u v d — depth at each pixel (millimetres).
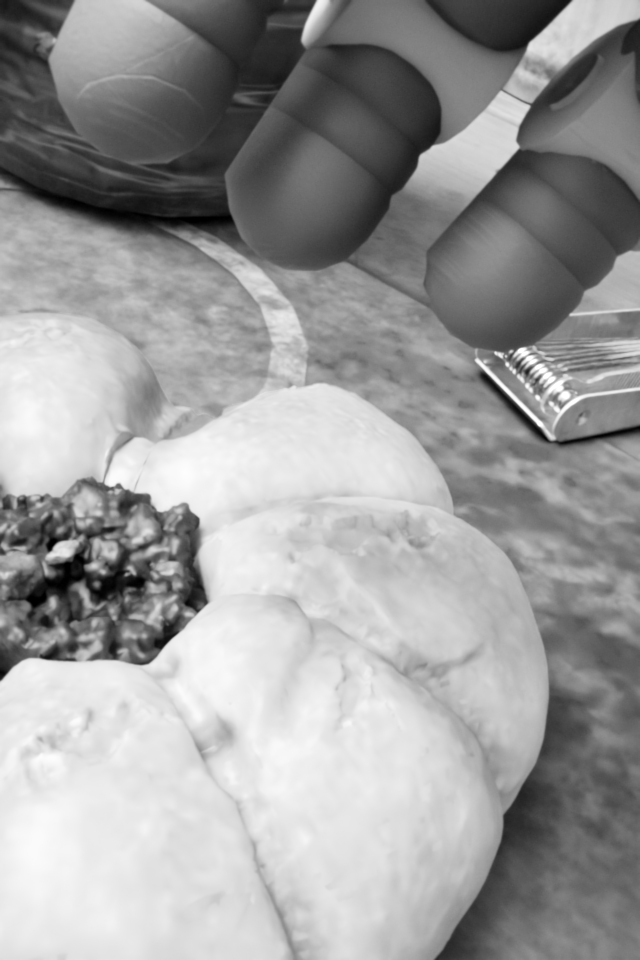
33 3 200
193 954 79
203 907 80
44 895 77
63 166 222
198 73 66
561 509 183
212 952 79
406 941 92
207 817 85
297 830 88
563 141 76
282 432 126
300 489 123
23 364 124
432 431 195
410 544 114
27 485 117
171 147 69
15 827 79
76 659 98
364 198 77
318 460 126
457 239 80
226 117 213
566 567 172
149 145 68
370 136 75
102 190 225
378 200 78
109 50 64
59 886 77
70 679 92
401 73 74
